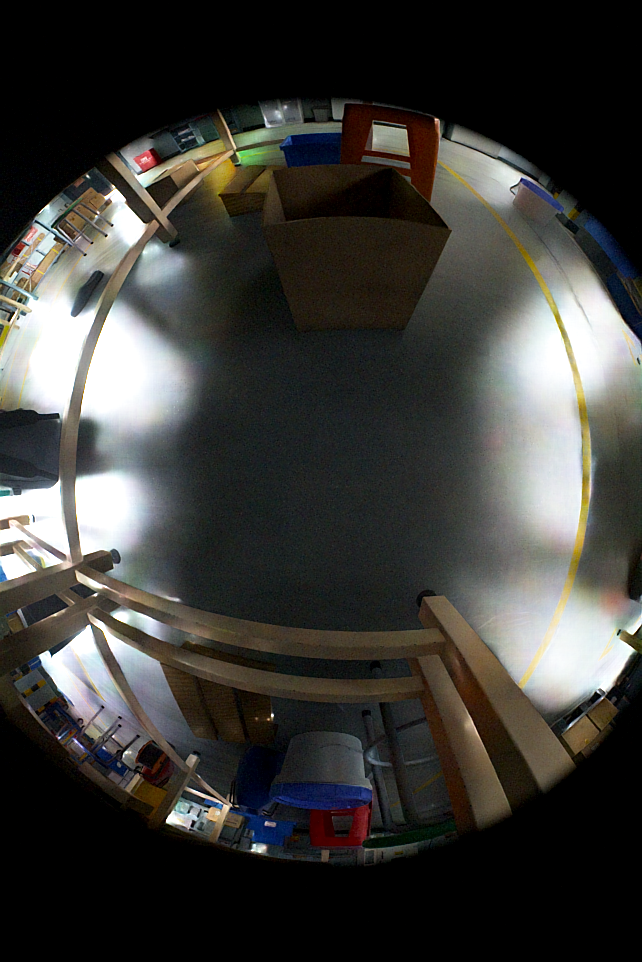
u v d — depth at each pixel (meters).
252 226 0.431
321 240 0.189
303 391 0.441
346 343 0.428
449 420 0.415
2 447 0.251
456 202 0.337
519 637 0.406
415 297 0.299
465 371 0.405
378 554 0.439
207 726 0.382
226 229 0.439
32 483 0.386
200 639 0.491
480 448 0.410
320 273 0.257
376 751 0.298
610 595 0.340
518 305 0.367
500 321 0.382
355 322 0.397
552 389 0.374
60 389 0.530
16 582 0.169
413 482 0.428
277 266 0.236
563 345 0.353
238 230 0.436
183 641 0.499
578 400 0.359
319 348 0.434
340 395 0.434
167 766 0.542
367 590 0.444
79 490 0.520
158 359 0.471
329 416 0.438
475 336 0.395
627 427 0.312
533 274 0.338
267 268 0.435
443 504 0.423
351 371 0.430
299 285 0.284
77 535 0.367
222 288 0.448
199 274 0.453
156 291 0.469
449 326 0.402
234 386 0.454
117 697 0.597
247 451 0.456
